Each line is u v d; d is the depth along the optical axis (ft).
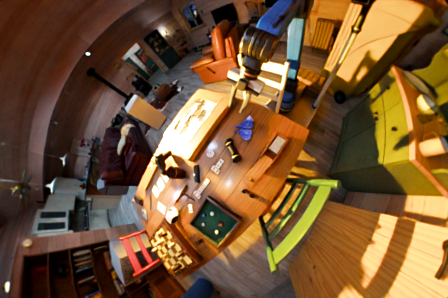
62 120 3.503
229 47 3.527
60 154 4.226
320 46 3.337
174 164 2.039
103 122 8.662
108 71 6.145
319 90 2.268
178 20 7.379
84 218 5.191
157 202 1.935
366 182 1.114
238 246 2.939
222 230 1.300
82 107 5.511
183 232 1.513
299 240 0.624
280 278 1.843
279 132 1.472
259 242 2.750
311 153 3.034
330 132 2.852
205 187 1.629
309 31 3.360
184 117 2.134
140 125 8.816
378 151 0.749
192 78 7.603
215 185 1.598
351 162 1.514
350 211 1.127
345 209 1.299
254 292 1.858
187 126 2.002
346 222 1.094
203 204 1.504
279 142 1.345
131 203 5.994
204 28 7.914
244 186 1.437
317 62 3.810
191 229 1.486
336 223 1.367
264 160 1.326
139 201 2.042
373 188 0.960
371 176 0.921
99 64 4.651
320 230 1.784
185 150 1.829
